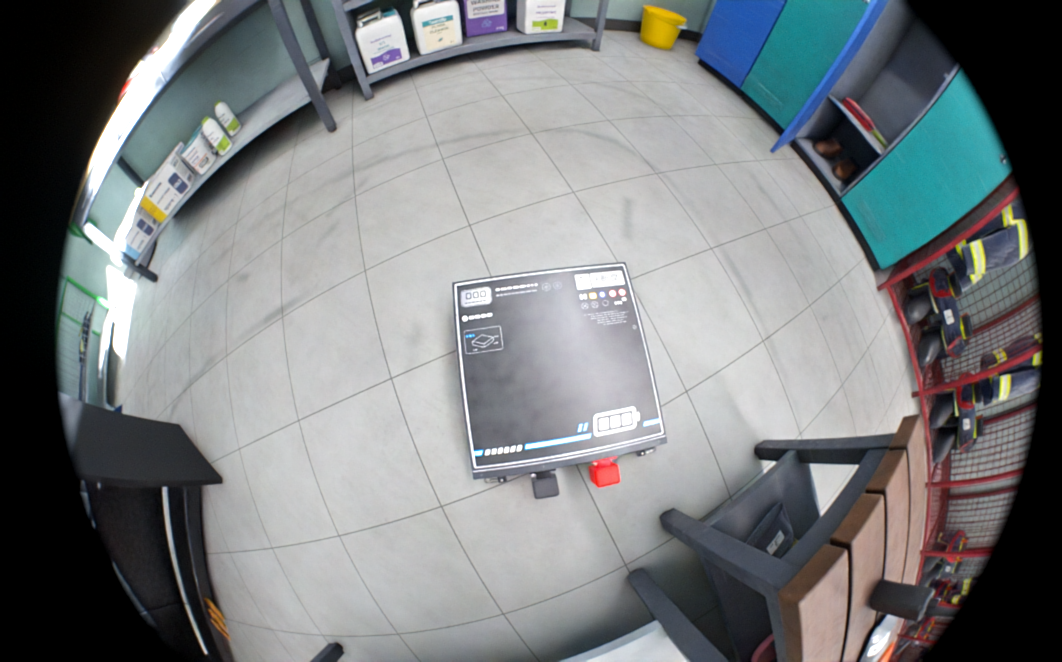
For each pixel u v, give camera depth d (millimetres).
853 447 317
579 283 542
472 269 696
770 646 302
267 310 631
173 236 685
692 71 1145
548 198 768
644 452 485
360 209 733
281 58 591
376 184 761
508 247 718
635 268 725
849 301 780
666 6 1068
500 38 905
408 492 550
